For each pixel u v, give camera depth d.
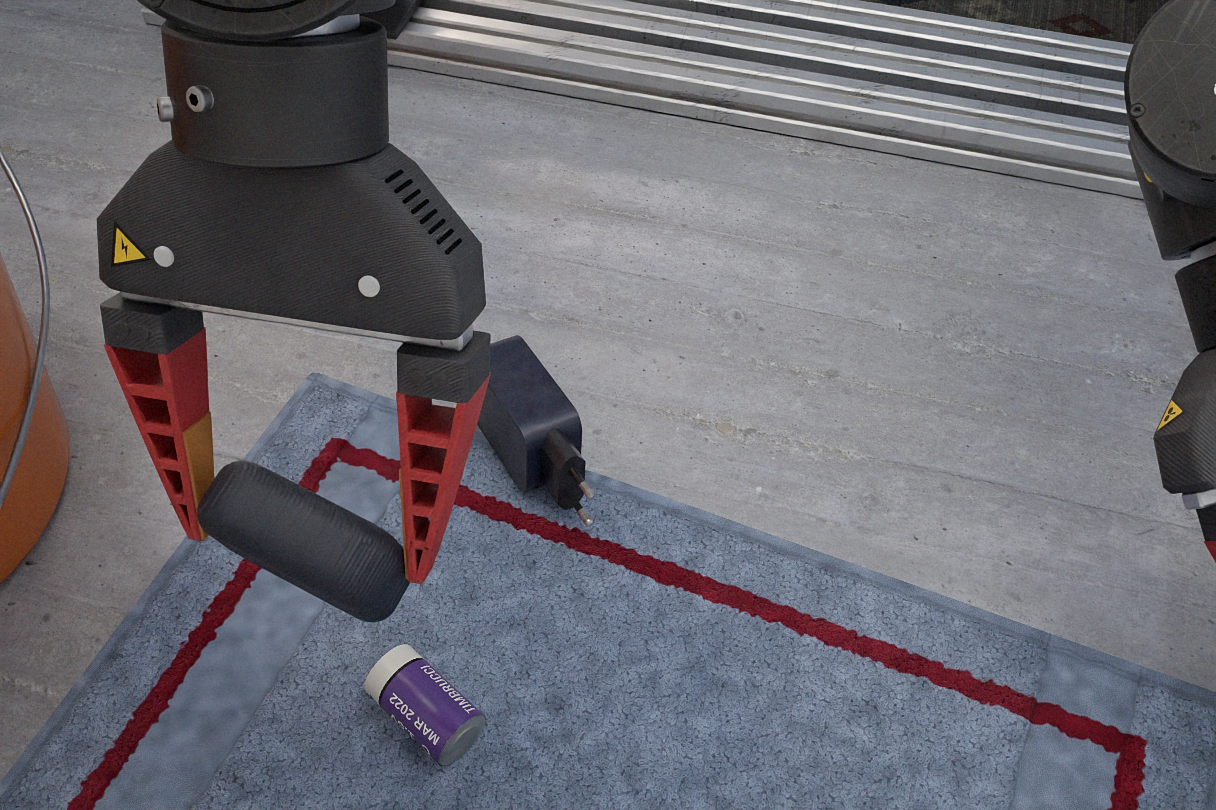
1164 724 0.490
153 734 0.490
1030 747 0.485
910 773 0.478
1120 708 0.495
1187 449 0.375
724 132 0.737
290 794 0.474
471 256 0.305
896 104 0.714
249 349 0.627
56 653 0.518
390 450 0.581
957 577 0.540
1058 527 0.556
